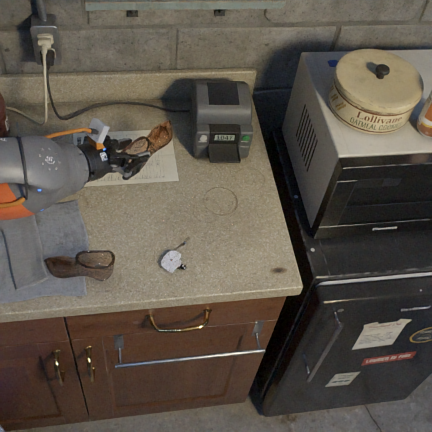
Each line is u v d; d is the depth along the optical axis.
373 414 2.022
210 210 1.343
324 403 1.906
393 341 1.548
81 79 1.448
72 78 1.441
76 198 1.327
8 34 1.339
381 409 2.035
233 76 1.514
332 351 1.541
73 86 1.461
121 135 1.452
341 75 1.216
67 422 1.793
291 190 1.479
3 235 1.247
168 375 1.611
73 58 1.419
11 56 1.388
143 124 1.482
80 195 1.333
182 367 1.580
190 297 1.209
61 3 1.298
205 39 1.433
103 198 1.334
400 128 1.250
